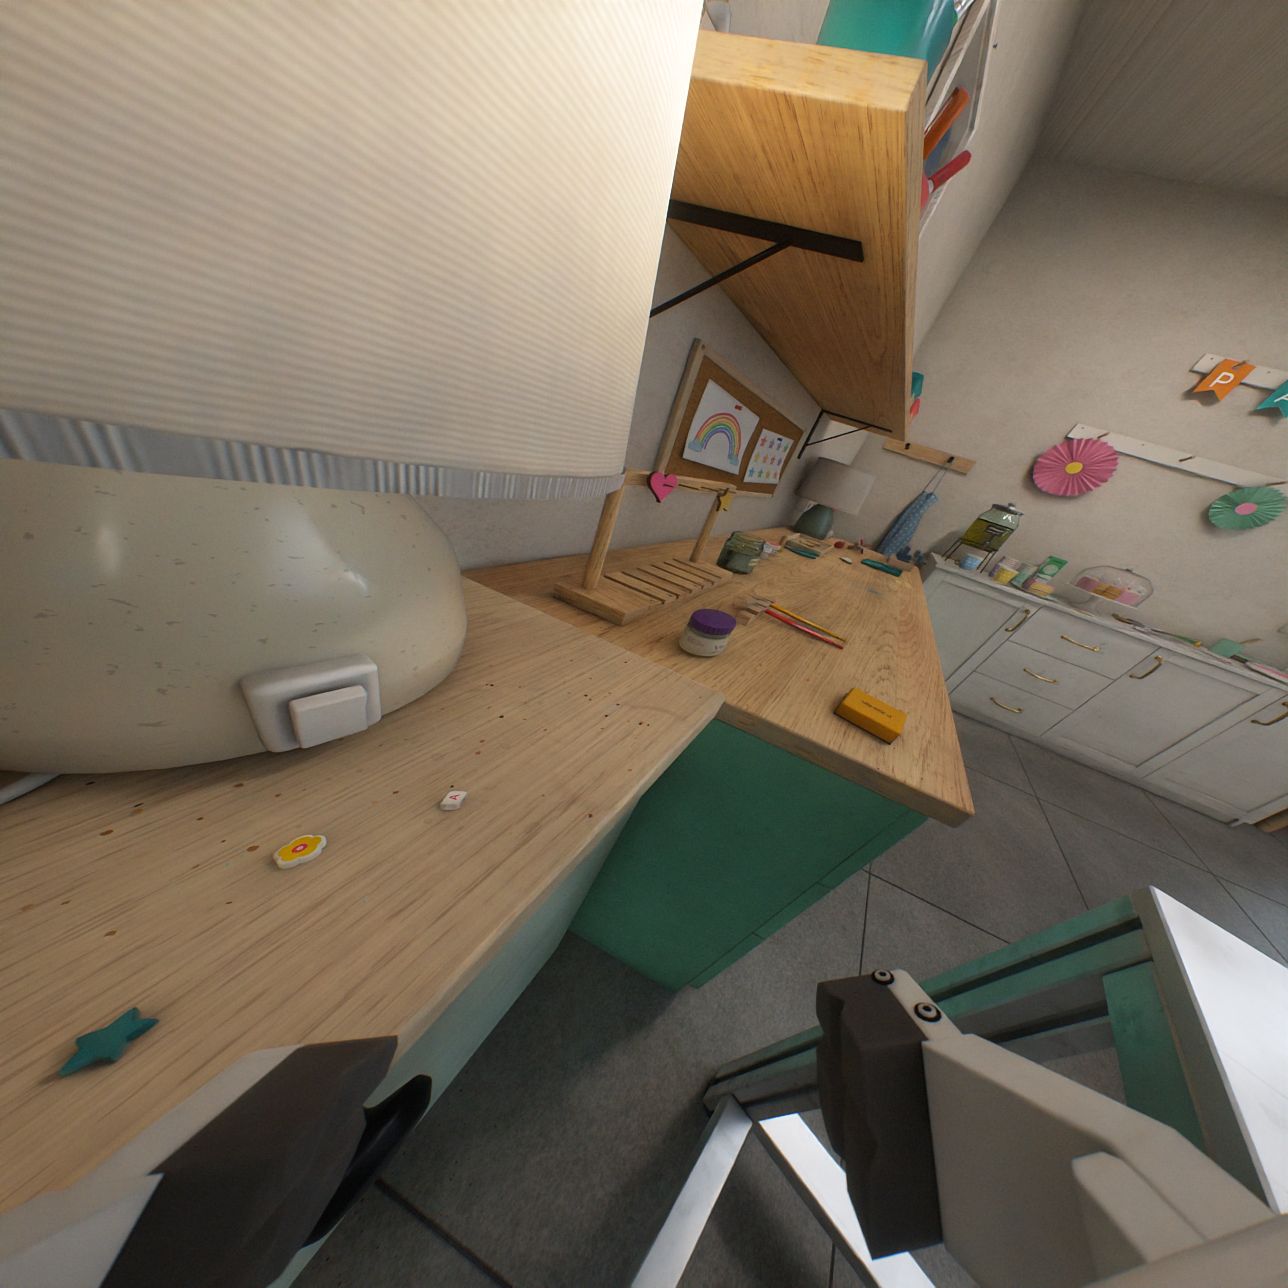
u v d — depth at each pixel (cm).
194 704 11.2
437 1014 10.4
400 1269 34.5
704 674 33.8
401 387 6.6
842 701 35.0
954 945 76.5
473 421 7.8
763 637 44.7
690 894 44.6
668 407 50.5
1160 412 141.2
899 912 79.2
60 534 8.8
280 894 10.5
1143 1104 14.7
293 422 5.9
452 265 6.3
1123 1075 15.8
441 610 16.3
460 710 17.8
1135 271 129.8
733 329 52.1
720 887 42.1
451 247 6.2
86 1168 6.7
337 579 12.1
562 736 18.2
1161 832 135.3
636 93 7.6
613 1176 42.0
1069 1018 21.5
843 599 70.8
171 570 9.7
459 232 6.2
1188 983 16.3
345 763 14.1
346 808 12.8
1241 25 84.4
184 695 10.9
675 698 23.4
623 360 11.2
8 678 9.3
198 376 5.1
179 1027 8.2
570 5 6.0
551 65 6.1
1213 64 91.8
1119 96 103.9
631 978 57.2
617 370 11.0
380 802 13.3
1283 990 17.4
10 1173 6.5
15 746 10.1
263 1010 8.7
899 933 75.3
